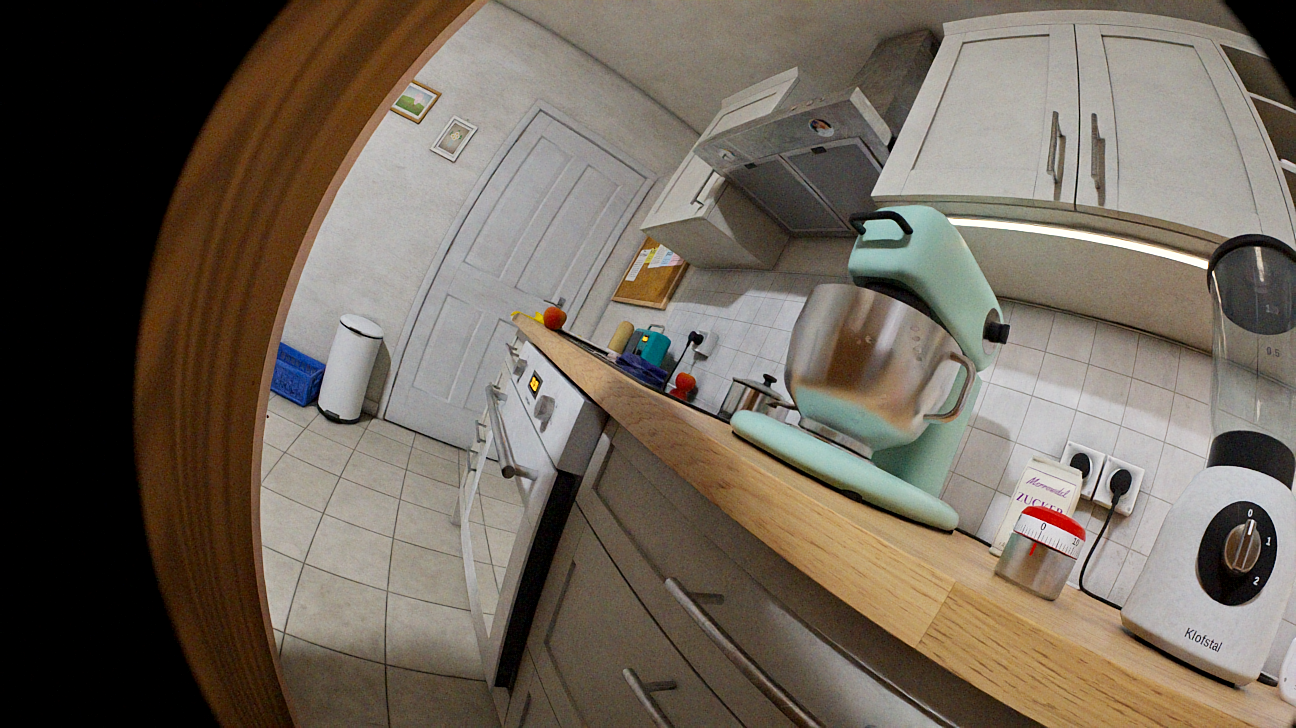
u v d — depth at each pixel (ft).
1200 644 0.371
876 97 3.213
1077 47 1.411
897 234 1.385
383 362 5.299
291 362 3.846
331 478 3.184
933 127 2.195
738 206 4.063
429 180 4.855
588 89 6.001
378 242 4.606
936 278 1.384
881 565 0.649
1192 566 0.489
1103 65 1.263
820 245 4.190
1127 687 0.298
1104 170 1.278
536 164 6.064
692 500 1.226
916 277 1.354
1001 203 1.744
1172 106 0.935
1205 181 0.846
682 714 0.953
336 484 3.191
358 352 4.316
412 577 3.015
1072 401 2.069
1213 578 0.414
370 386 5.209
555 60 5.308
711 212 3.901
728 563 1.082
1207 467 0.626
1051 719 0.356
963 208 1.971
